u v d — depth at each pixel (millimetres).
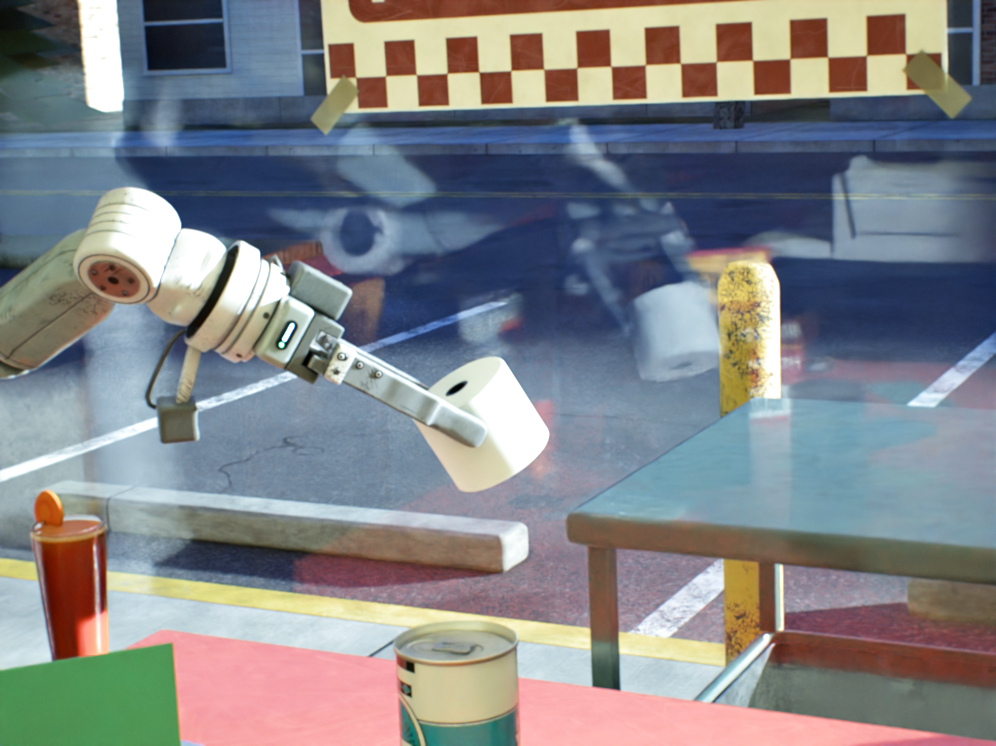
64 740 928
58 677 922
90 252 1053
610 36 1258
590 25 1263
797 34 1200
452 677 960
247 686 1281
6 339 1142
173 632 1404
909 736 1145
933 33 1161
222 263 1082
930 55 1164
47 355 1148
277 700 1252
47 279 1094
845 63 1189
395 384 1096
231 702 1252
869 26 1178
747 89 1222
